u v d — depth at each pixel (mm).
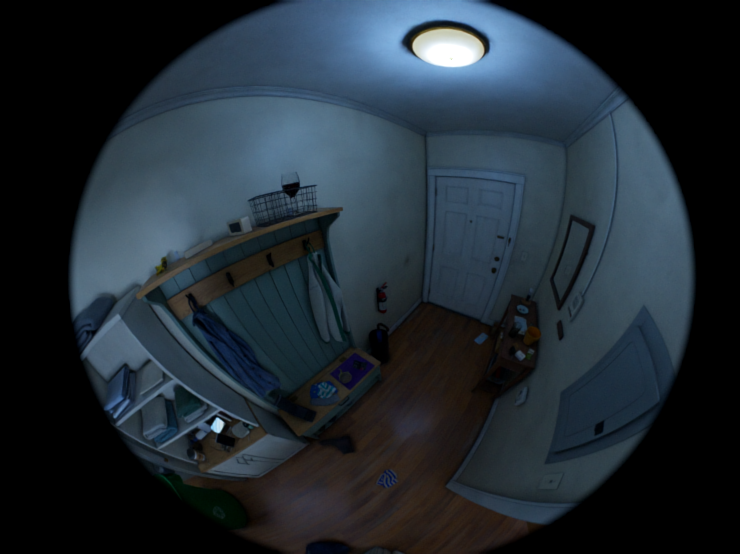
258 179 627
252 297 770
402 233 1810
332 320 1128
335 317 1118
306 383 1243
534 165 1048
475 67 268
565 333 666
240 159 507
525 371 928
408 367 1834
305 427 881
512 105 511
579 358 423
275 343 946
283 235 824
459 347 2003
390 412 1360
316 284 958
